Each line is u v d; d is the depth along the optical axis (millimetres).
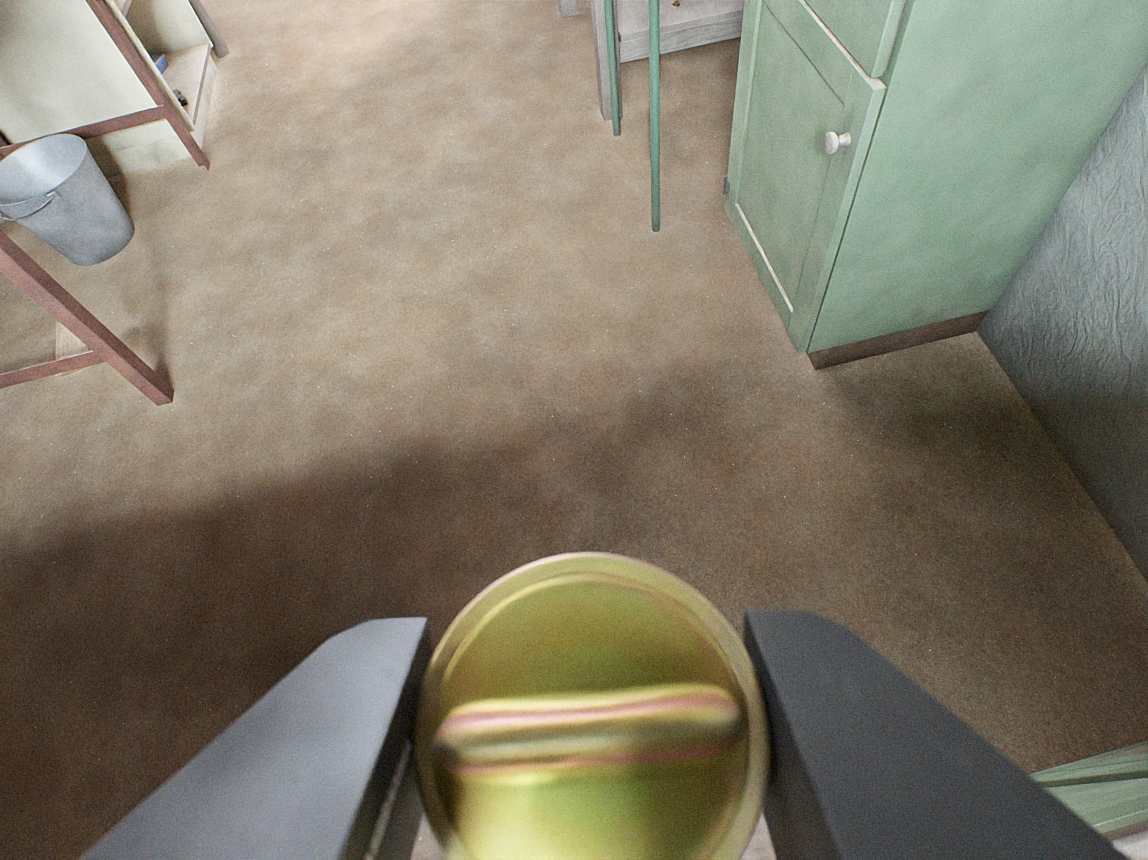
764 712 93
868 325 1337
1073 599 1139
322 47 2431
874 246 1137
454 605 1261
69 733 1210
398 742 91
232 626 1287
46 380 1695
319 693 93
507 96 2123
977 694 1080
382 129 2105
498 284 1688
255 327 1706
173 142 2101
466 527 1344
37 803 1150
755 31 1197
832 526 1259
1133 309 1044
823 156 1074
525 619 99
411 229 1836
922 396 1384
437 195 1900
